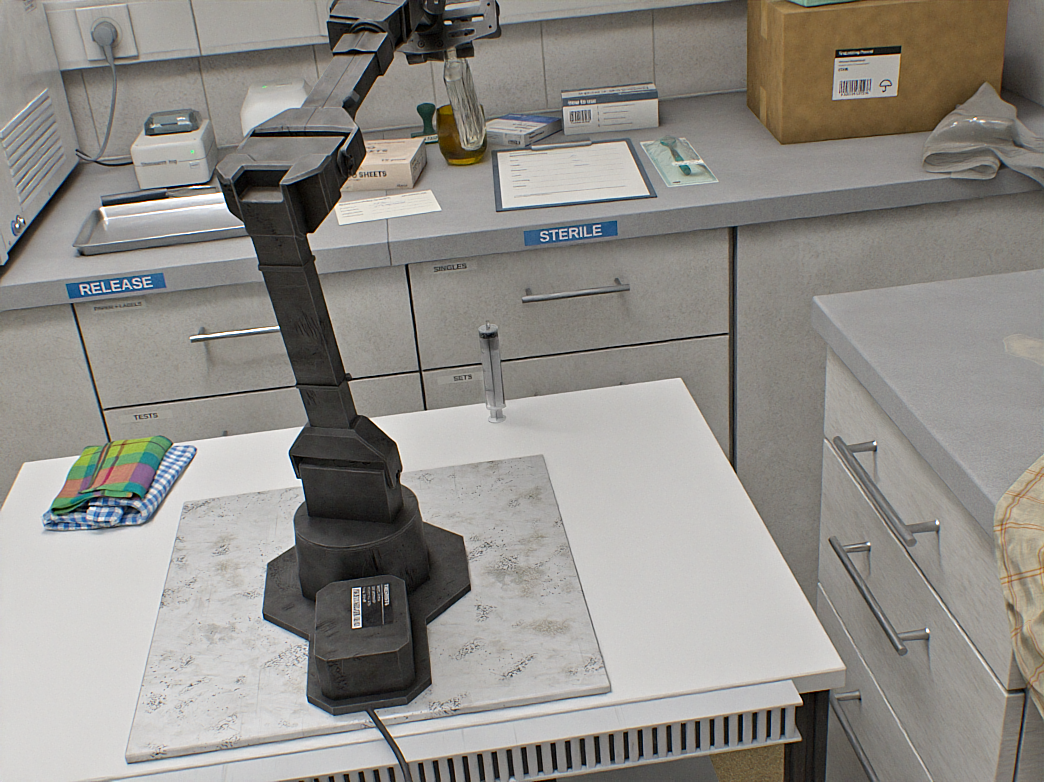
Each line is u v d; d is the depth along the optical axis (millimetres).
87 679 1135
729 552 1232
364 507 1160
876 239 1747
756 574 1195
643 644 1114
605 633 1132
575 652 1096
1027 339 1242
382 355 1744
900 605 1283
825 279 1767
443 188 1841
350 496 1158
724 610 1148
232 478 1452
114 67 2012
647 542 1260
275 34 2047
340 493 1160
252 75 2120
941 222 1746
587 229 1670
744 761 1980
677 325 1774
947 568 1146
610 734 1028
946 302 1340
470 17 1333
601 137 2024
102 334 1683
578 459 1424
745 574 1196
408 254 1658
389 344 1737
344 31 1158
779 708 1033
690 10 2152
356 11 1158
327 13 2032
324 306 1047
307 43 2061
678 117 2098
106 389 1721
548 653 1098
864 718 1451
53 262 1682
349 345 1731
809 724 1111
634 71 2191
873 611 1254
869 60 1843
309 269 1015
